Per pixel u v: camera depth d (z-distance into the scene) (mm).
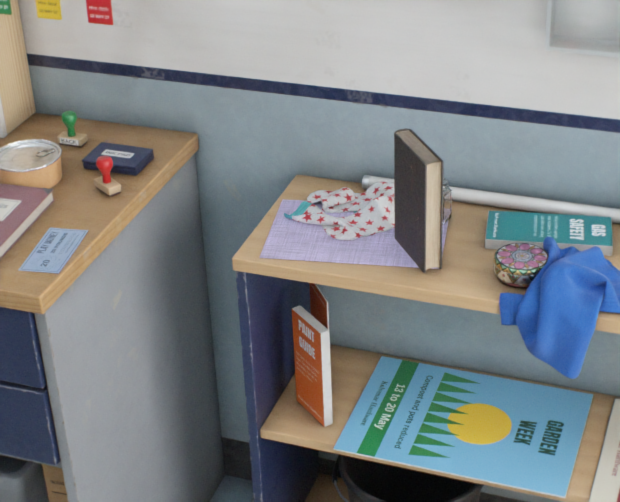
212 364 2714
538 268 2012
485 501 2652
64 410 2118
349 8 2202
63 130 2481
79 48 2448
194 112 2427
